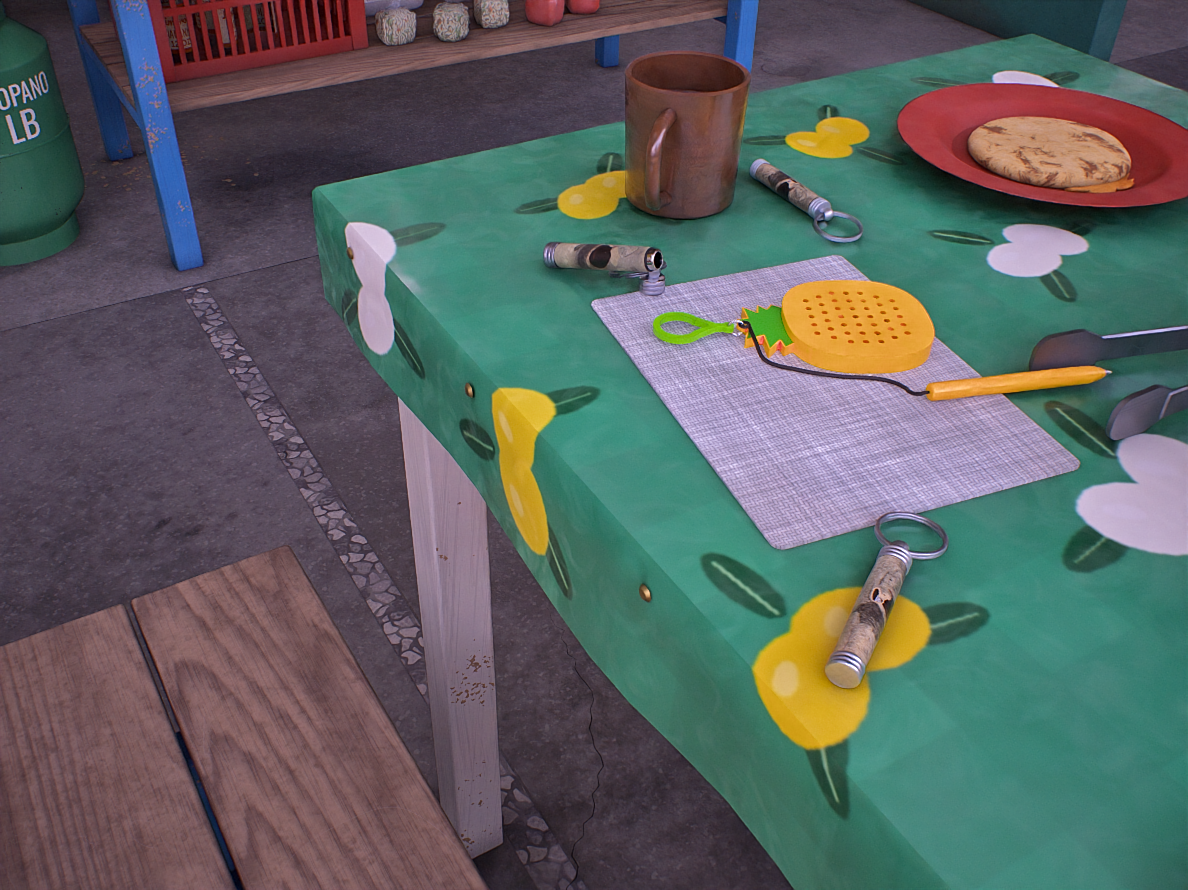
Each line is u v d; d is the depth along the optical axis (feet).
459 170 2.604
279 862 2.293
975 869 1.226
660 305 2.136
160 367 6.206
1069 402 1.925
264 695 2.628
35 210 6.851
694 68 2.458
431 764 4.199
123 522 5.208
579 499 1.736
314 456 5.628
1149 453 1.817
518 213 2.438
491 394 1.932
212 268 7.079
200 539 5.130
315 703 2.613
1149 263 2.322
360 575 4.982
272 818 2.372
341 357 6.323
